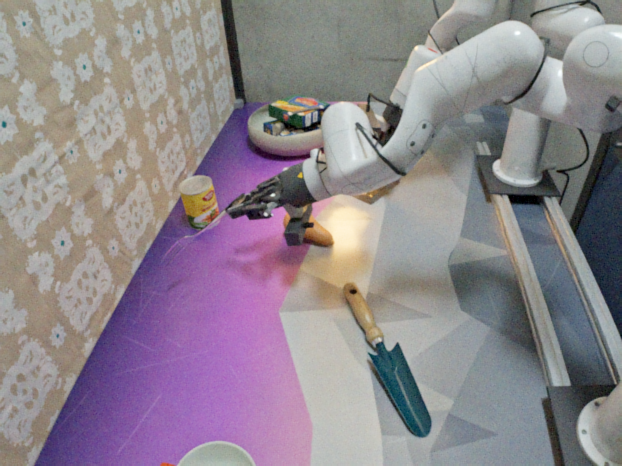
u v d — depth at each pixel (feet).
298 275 2.822
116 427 2.027
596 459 1.610
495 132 4.225
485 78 1.623
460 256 2.876
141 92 2.872
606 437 1.579
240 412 2.090
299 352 2.359
